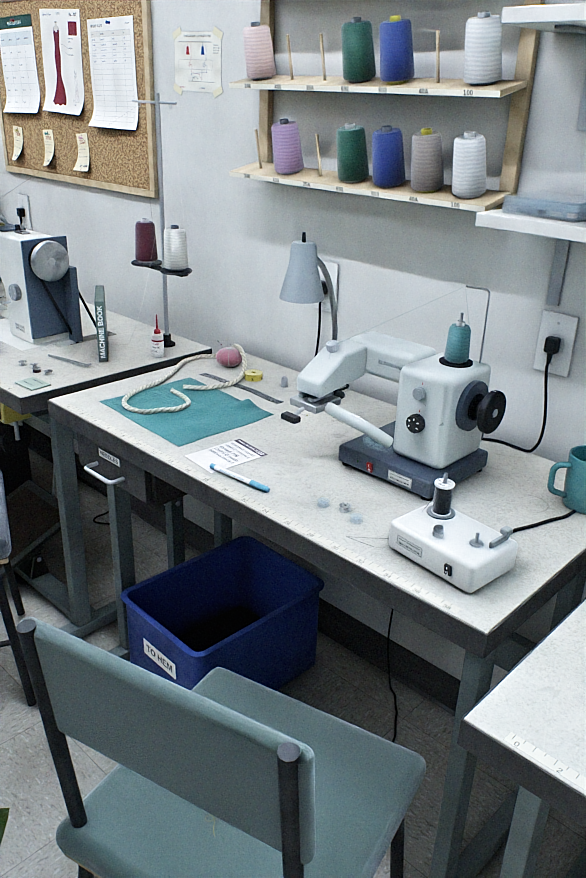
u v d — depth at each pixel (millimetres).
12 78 2439
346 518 1236
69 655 818
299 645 1930
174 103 1744
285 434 1531
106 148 2199
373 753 1143
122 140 2137
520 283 1436
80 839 998
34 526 2308
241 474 1365
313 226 1753
